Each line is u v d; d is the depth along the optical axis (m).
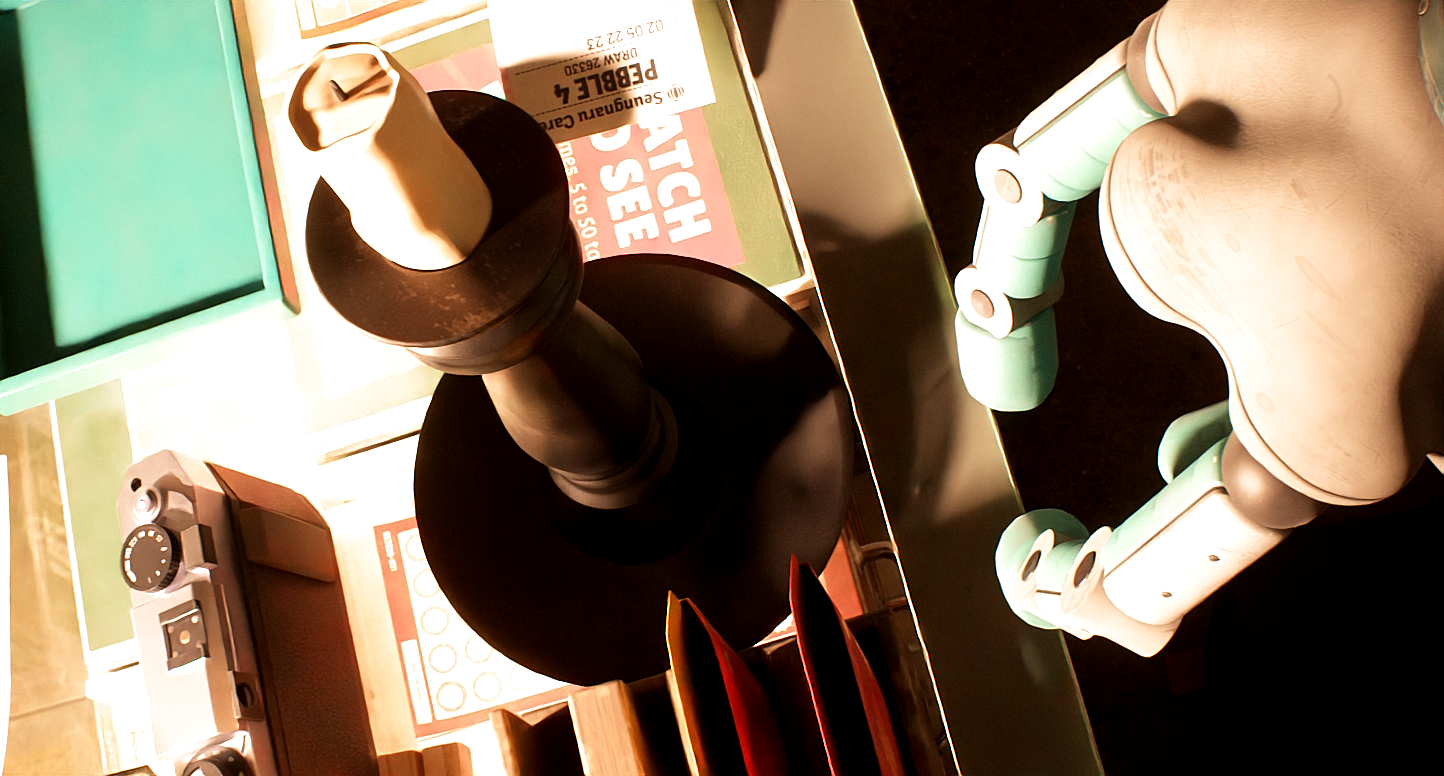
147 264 0.816
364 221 0.494
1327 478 0.355
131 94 0.847
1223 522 0.380
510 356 0.544
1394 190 0.330
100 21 0.864
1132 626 0.420
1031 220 0.460
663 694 0.650
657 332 0.747
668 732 0.671
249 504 0.708
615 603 0.719
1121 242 0.368
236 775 0.653
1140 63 0.404
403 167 0.469
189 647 0.668
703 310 0.742
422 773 0.713
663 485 0.700
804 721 0.607
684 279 0.744
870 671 0.591
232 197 0.815
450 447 0.751
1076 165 0.437
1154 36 0.389
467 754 0.713
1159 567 0.400
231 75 0.818
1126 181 0.367
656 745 0.641
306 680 0.696
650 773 0.615
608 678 0.702
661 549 0.717
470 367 0.547
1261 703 1.207
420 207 0.486
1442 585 1.196
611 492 0.689
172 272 0.812
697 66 0.776
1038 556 0.466
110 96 0.849
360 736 0.711
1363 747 1.180
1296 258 0.340
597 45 0.786
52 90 0.860
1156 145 0.364
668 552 0.719
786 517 0.710
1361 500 0.359
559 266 0.536
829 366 0.716
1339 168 0.335
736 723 0.517
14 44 0.874
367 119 0.457
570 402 0.610
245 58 0.826
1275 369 0.351
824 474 0.707
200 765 0.655
